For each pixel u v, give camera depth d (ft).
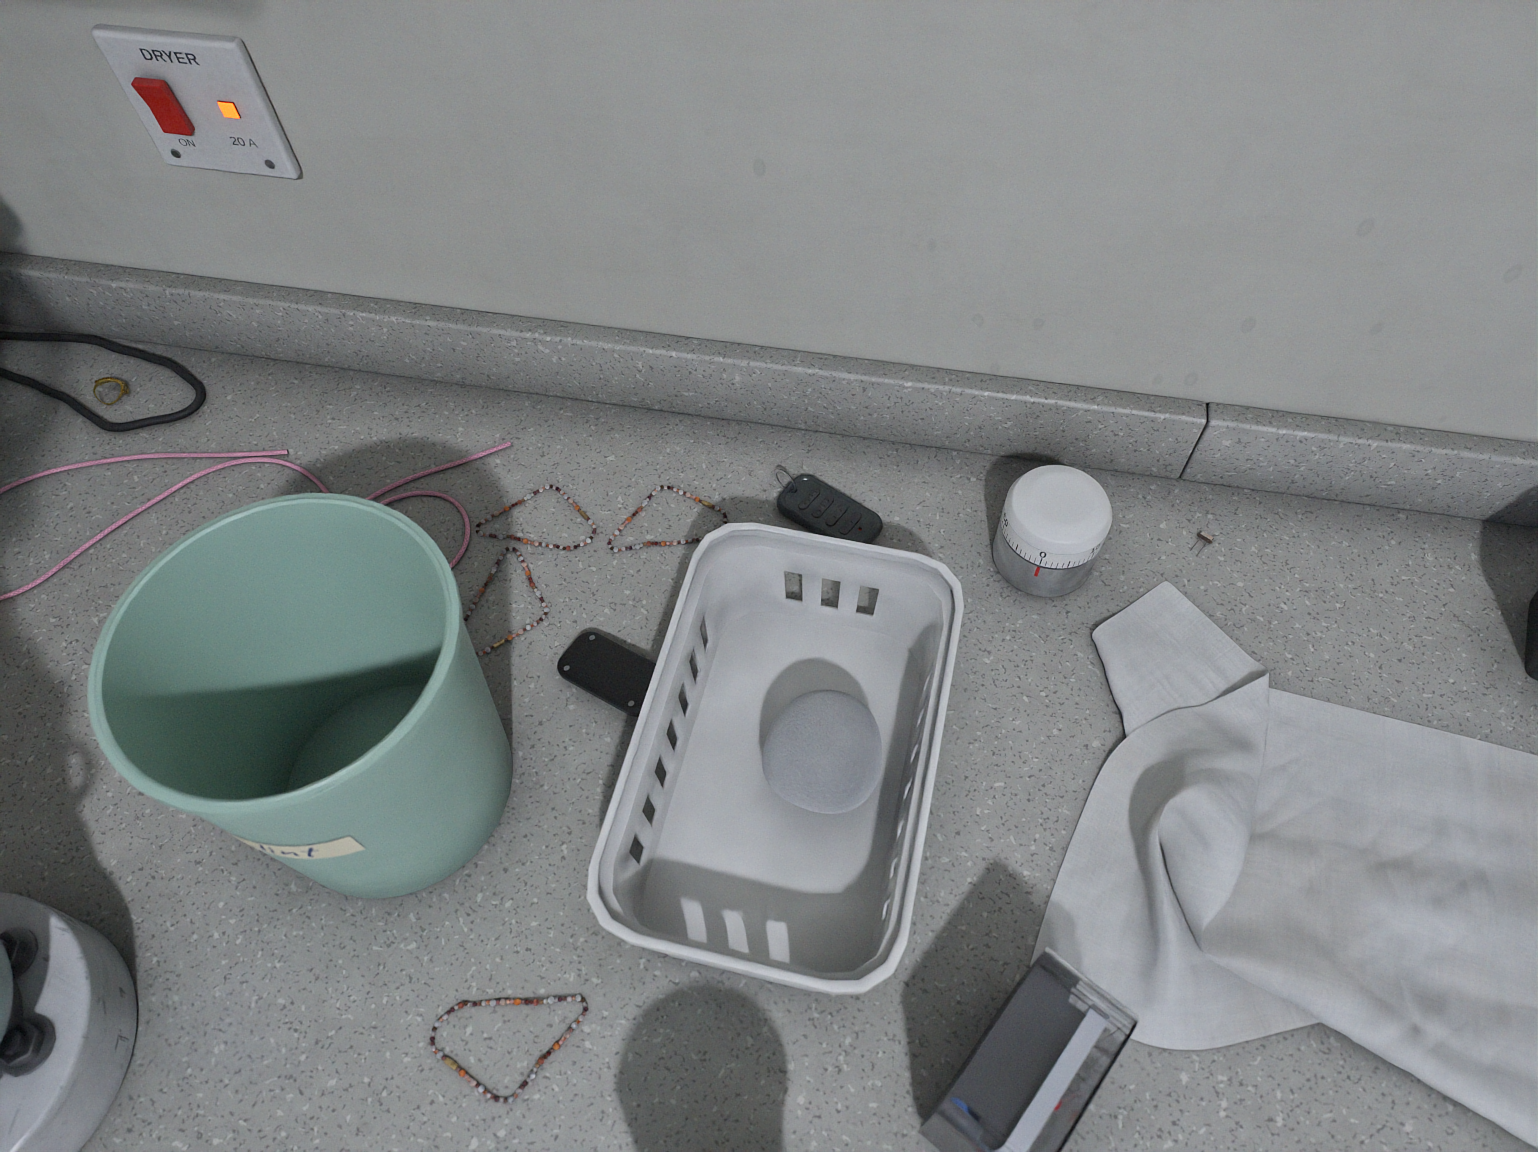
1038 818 1.962
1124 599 2.202
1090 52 1.664
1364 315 1.981
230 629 1.776
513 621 2.202
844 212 2.003
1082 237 1.952
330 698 2.052
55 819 1.995
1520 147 1.664
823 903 1.881
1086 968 1.818
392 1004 1.812
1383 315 1.973
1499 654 2.120
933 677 1.884
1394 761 2.003
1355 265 1.895
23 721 2.103
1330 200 1.799
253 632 1.820
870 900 1.882
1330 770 1.996
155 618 1.629
